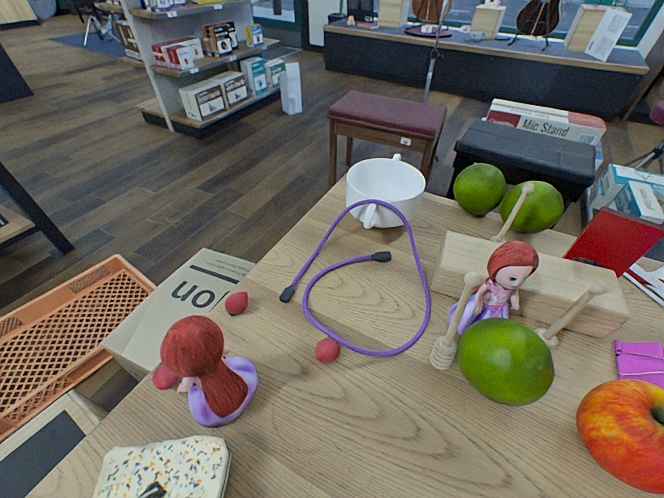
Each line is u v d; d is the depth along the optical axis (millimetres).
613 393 231
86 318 1264
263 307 341
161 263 1489
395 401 275
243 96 2605
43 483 229
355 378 288
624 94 2637
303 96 3106
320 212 462
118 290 1365
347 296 355
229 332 319
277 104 2940
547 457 248
